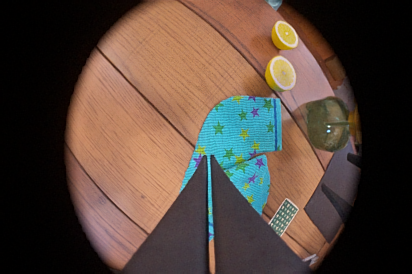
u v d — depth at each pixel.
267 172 0.233
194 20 0.193
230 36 0.206
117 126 0.188
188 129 0.209
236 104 0.212
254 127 0.221
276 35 0.186
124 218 0.201
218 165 0.077
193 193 0.052
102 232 0.194
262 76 0.223
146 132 0.197
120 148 0.192
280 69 0.189
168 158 0.207
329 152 0.268
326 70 1.142
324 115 0.256
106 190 0.191
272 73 0.187
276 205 0.249
